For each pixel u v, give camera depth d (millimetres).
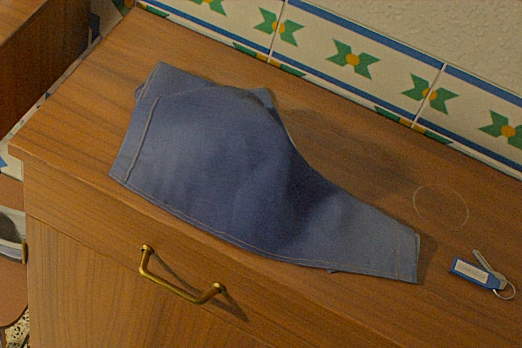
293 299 834
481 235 866
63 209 980
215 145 870
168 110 899
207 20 1014
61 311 1195
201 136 880
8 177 1502
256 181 848
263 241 842
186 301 980
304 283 826
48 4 982
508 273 840
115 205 888
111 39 1011
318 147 925
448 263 844
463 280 834
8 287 1376
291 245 846
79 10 1084
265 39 985
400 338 794
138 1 1055
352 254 839
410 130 945
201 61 995
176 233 864
